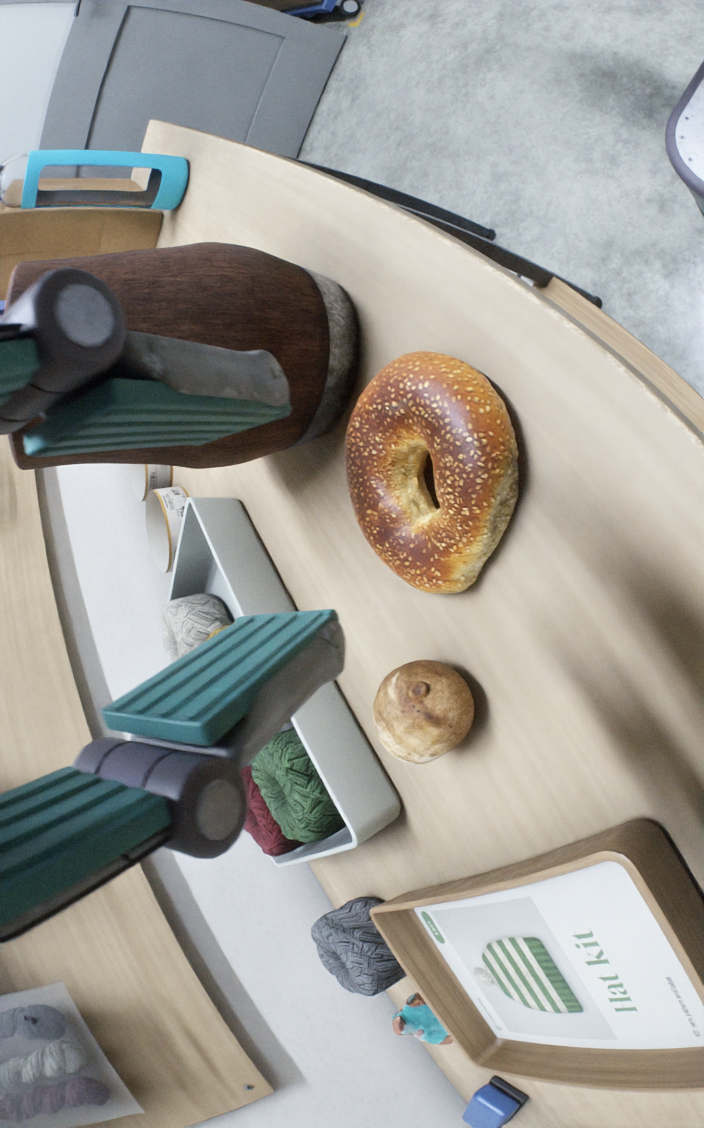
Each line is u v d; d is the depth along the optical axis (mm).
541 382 168
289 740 311
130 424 65
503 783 219
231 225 344
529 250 916
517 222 913
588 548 166
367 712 308
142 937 336
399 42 932
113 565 603
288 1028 326
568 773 186
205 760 59
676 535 136
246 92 1186
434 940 275
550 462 173
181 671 82
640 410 138
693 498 128
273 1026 323
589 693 174
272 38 1012
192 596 488
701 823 131
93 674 505
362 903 331
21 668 456
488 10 655
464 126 913
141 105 1068
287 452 331
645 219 666
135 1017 278
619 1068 126
